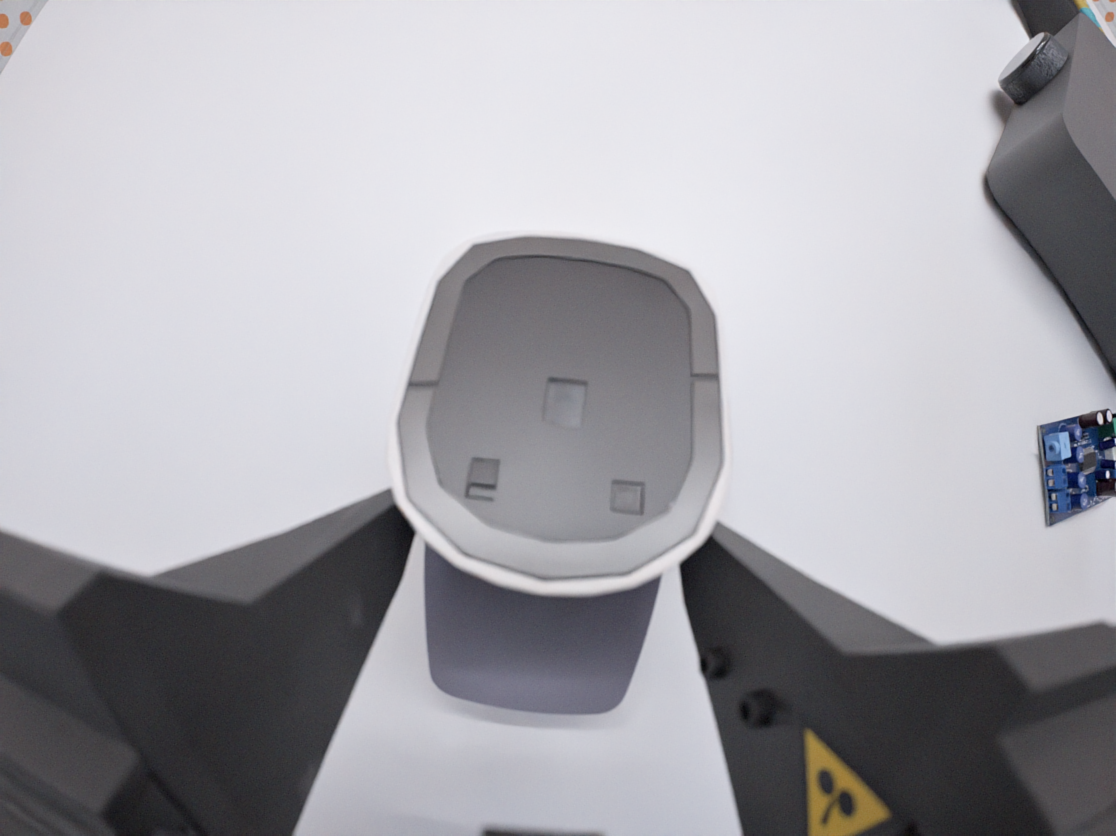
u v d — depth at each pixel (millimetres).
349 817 149
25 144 181
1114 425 154
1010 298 174
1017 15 205
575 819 151
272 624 52
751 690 66
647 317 95
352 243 172
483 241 102
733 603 76
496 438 83
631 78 181
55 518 159
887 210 177
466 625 122
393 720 154
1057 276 168
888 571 161
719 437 84
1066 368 172
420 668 157
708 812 151
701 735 155
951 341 171
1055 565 161
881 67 187
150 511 160
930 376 169
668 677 157
